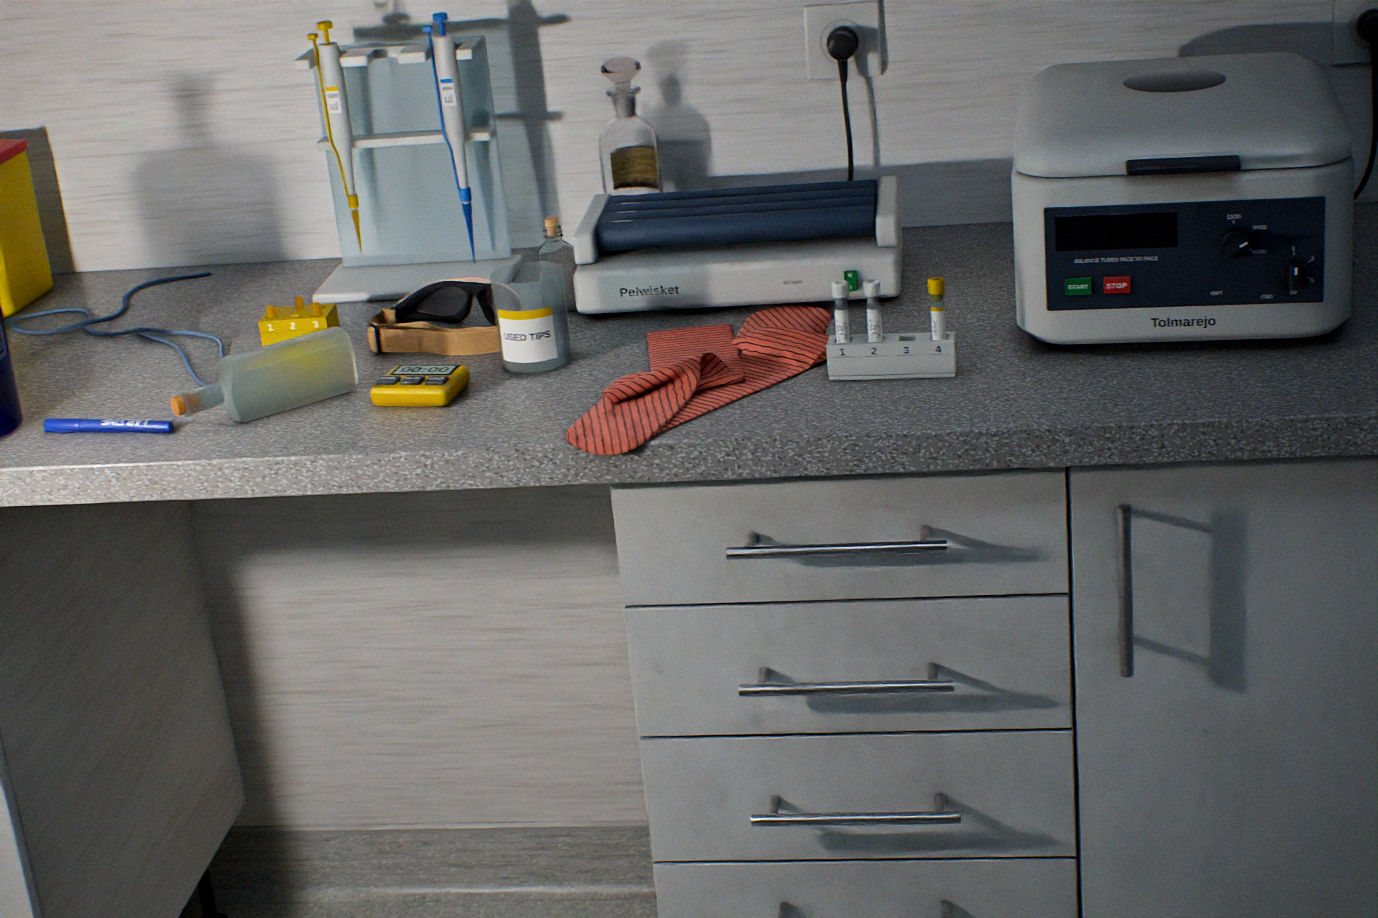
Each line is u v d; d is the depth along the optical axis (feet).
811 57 8.047
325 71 7.842
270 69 8.343
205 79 8.389
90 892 7.975
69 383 7.429
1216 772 6.759
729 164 8.269
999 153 8.129
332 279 8.169
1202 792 6.792
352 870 9.693
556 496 8.885
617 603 9.038
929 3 7.950
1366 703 6.609
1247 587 6.512
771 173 8.263
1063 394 6.476
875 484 6.529
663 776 7.003
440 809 9.527
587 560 8.979
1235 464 6.369
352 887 9.721
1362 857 6.811
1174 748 6.745
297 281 8.327
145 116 8.476
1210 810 6.813
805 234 7.461
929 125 8.120
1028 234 6.658
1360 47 7.797
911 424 6.363
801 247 7.494
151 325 7.968
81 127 8.525
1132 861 6.915
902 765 6.883
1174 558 6.504
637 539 6.693
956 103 8.077
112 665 8.249
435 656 9.238
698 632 6.790
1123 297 6.631
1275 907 6.917
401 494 8.966
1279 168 6.435
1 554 7.375
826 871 7.066
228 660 9.368
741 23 8.060
